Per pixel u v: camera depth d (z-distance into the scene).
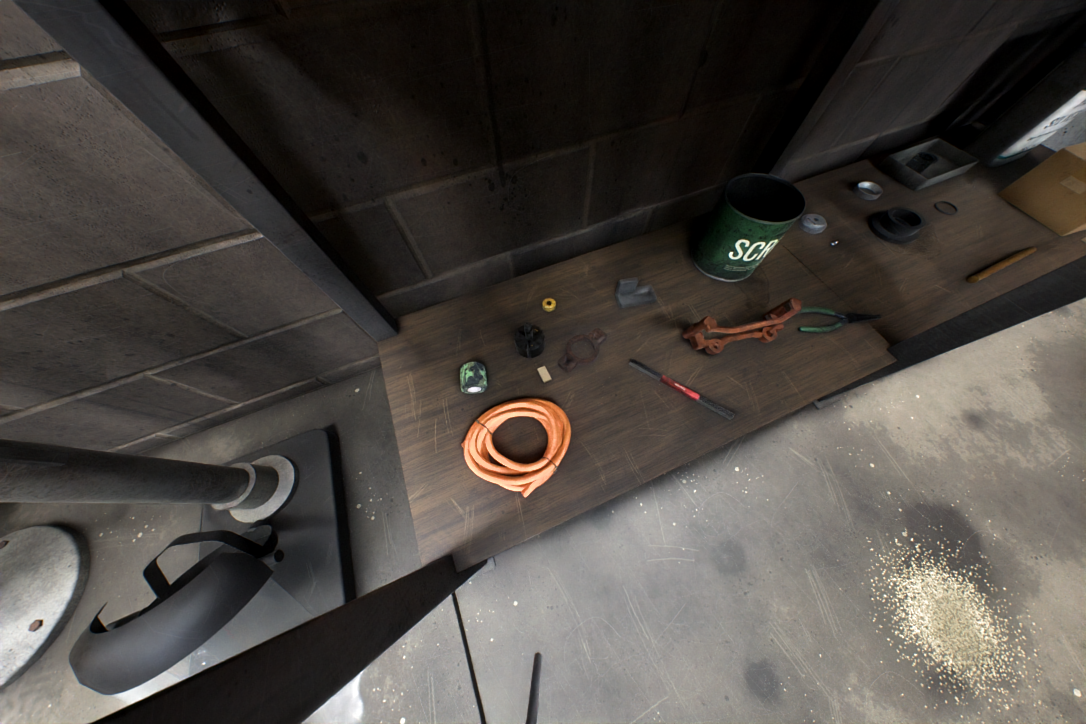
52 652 0.618
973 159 0.846
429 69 0.395
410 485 0.531
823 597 0.627
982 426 0.772
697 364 0.621
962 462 0.736
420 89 0.408
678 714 0.556
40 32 0.274
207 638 0.437
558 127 0.520
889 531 0.676
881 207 0.814
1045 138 0.844
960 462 0.736
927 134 1.002
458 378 0.620
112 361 0.555
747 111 0.646
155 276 0.469
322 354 0.751
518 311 0.691
